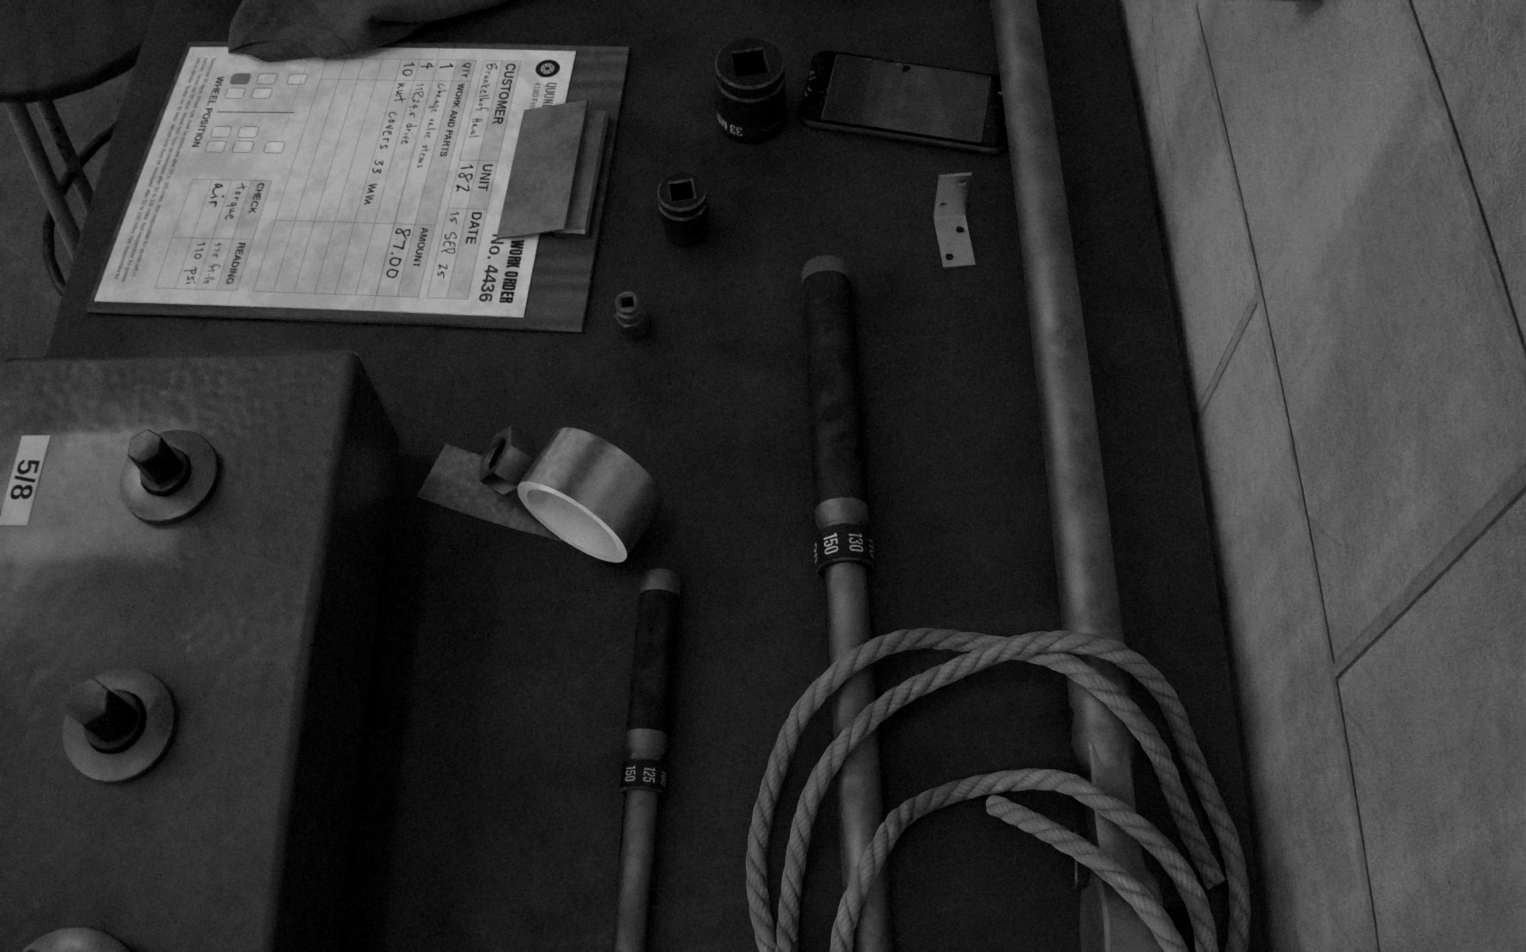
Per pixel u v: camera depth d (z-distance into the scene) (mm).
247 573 627
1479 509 458
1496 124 438
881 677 715
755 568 743
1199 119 780
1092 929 626
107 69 1313
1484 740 452
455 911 658
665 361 804
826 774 660
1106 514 717
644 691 688
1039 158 822
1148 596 735
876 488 765
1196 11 777
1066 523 712
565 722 704
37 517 641
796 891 653
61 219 1491
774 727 702
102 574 627
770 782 677
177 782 581
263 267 832
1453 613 477
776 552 748
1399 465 524
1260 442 688
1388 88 523
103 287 826
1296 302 634
